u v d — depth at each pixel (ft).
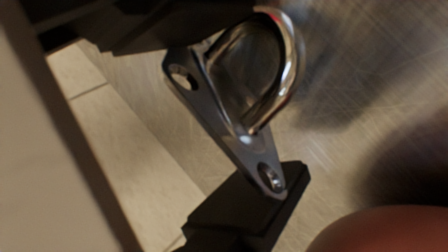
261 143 0.267
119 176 0.873
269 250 0.200
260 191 0.222
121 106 0.990
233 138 0.240
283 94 0.235
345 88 0.269
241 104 0.292
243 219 0.220
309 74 0.289
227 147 0.223
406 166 0.269
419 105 0.229
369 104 0.260
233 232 0.218
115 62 0.661
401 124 0.249
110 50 0.226
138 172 0.903
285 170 0.284
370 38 0.228
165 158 0.963
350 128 0.291
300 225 0.473
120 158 0.901
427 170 0.256
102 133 0.916
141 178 0.898
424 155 0.250
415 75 0.219
